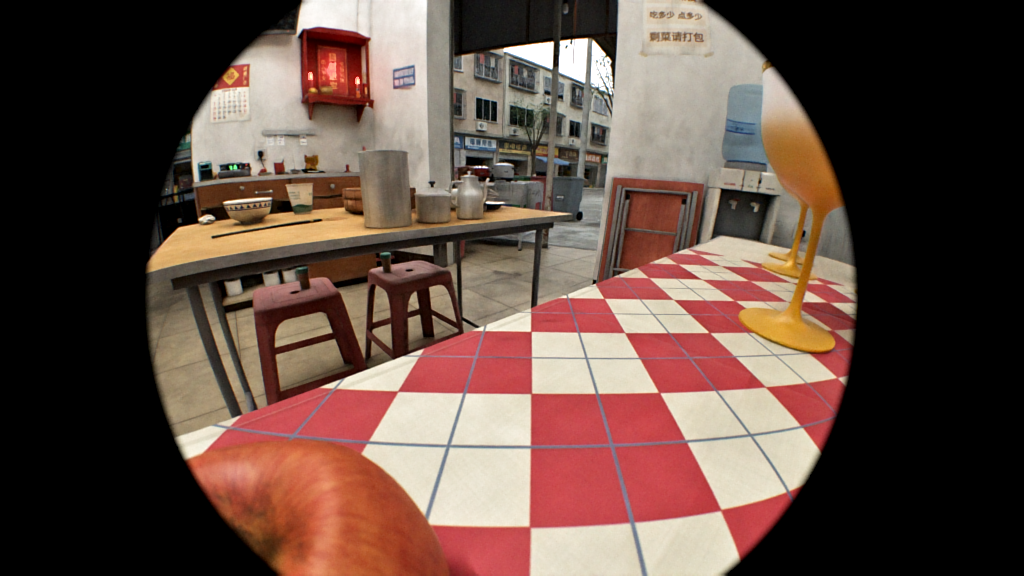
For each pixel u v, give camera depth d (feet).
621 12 5.262
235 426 0.390
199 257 1.313
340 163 8.307
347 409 0.446
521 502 0.320
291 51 6.558
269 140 6.943
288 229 2.020
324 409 0.442
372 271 4.141
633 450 0.387
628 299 0.897
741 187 4.524
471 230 2.312
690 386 0.512
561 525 0.295
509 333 0.684
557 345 0.640
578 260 10.973
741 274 1.196
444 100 8.240
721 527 0.278
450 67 8.126
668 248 5.861
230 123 6.221
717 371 0.553
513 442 0.400
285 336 5.339
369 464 0.179
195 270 1.255
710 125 5.325
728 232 5.123
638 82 5.608
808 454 0.347
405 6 6.990
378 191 1.949
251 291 6.705
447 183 9.114
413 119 7.971
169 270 1.167
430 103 7.766
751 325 0.715
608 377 0.539
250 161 6.809
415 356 0.589
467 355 0.596
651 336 0.684
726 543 0.259
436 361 0.574
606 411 0.458
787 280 1.143
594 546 0.274
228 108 6.053
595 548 0.272
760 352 0.616
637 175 6.192
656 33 5.153
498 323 0.730
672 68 5.268
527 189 11.738
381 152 1.869
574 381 0.527
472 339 0.655
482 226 2.373
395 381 0.515
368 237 1.807
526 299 7.322
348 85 7.722
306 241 1.626
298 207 2.823
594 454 0.382
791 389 0.490
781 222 5.284
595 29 9.743
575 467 0.364
